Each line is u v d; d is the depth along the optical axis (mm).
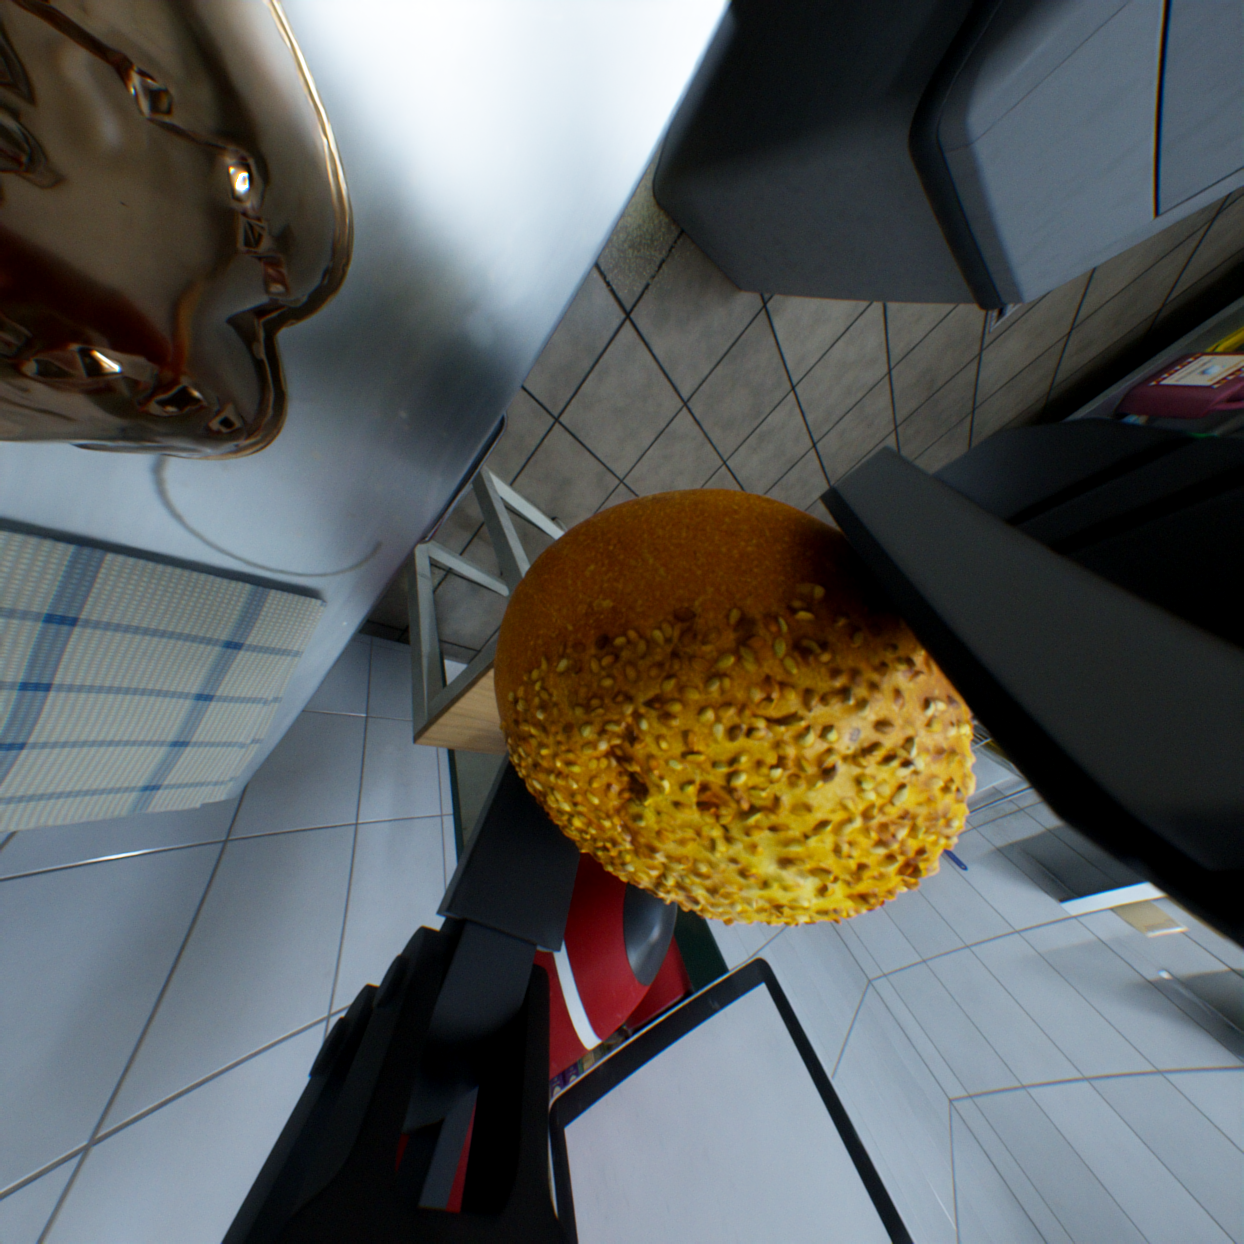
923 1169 1395
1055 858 1726
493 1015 59
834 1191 336
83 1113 540
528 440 1048
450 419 198
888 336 1288
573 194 165
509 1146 51
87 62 95
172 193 107
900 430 1613
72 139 97
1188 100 429
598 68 151
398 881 844
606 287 895
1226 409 1570
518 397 969
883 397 1454
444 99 142
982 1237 1401
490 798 76
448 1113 64
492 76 143
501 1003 60
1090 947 1642
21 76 91
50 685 215
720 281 981
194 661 230
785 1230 330
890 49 467
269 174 116
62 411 124
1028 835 1777
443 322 173
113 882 639
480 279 169
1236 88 429
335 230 141
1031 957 1705
